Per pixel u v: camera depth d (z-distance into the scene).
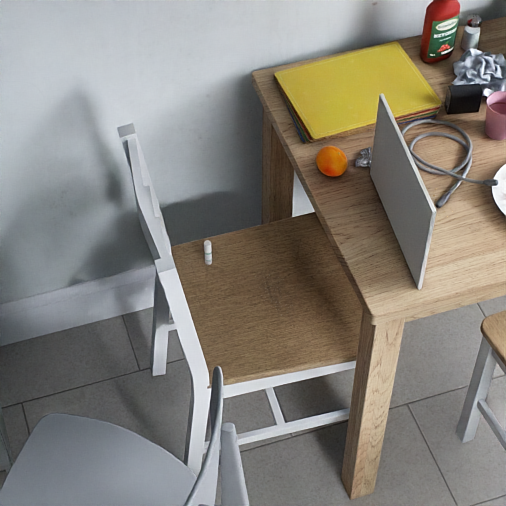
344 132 2.226
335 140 2.238
